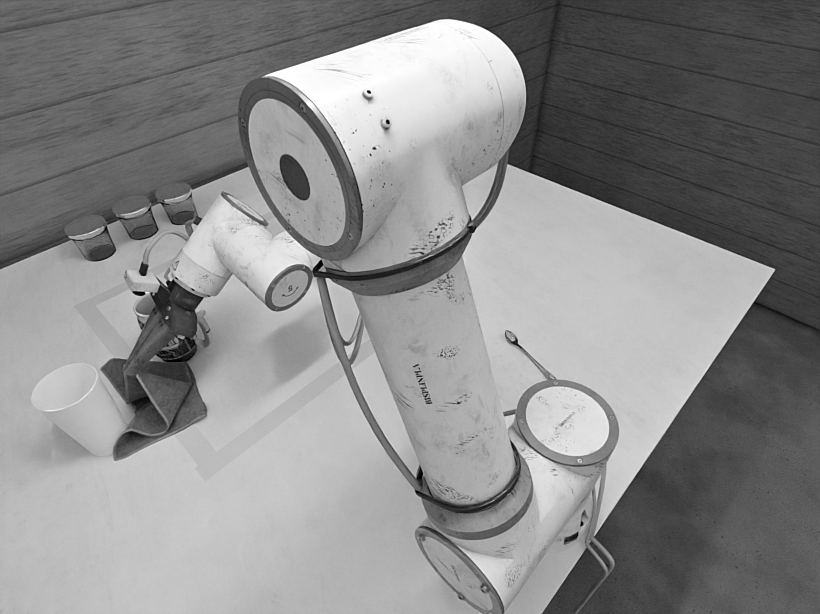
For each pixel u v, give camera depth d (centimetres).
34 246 119.3
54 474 75.3
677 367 88.0
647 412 81.3
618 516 159.8
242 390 86.2
